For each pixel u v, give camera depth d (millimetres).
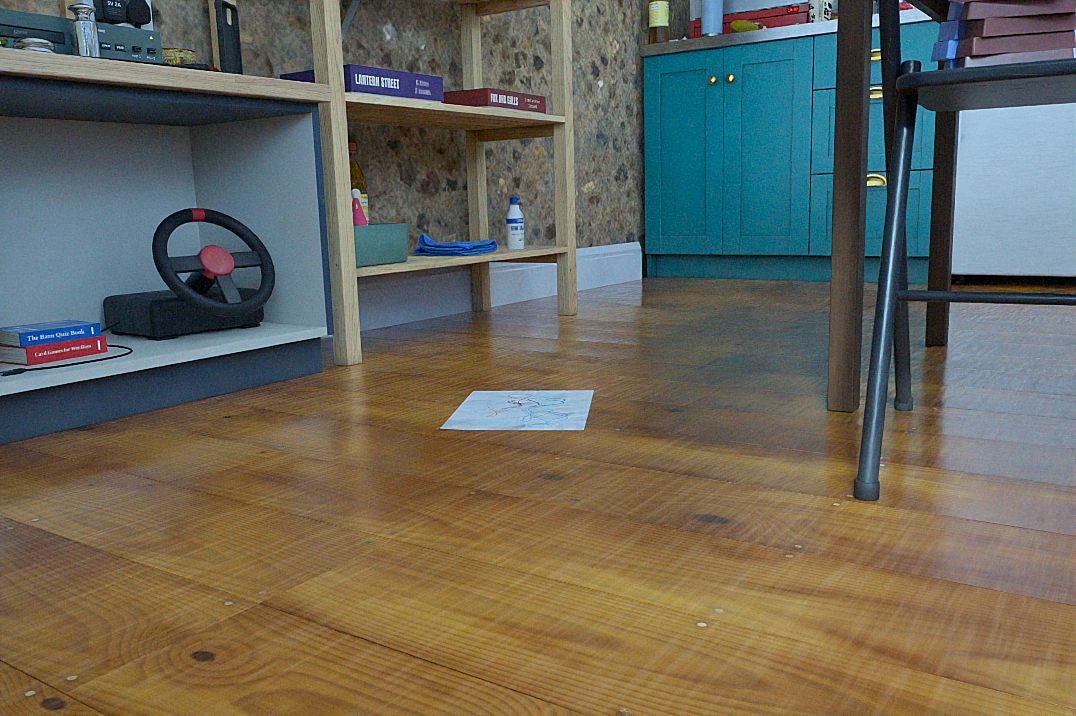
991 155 2994
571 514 979
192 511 1026
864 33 1289
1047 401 1424
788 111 3339
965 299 1120
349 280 1904
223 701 628
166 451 1284
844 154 1330
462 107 2168
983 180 3019
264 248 1790
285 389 1696
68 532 970
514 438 1298
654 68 3600
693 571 821
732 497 1018
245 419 1465
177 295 1631
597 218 3498
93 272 1800
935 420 1329
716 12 3447
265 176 1839
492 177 2936
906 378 1354
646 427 1338
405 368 1876
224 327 1778
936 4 1699
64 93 1353
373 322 2483
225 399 1623
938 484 1041
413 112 2139
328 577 832
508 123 2520
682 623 722
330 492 1079
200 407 1564
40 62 1282
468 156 2744
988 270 3054
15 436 1365
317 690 638
